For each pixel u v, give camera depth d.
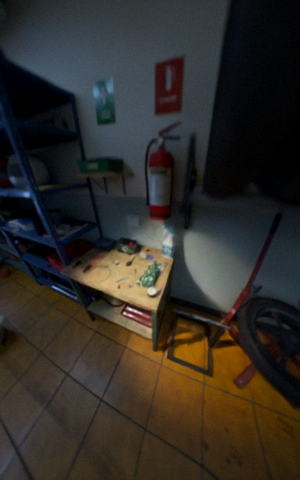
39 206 0.664
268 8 0.098
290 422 0.597
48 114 0.834
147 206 0.910
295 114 0.144
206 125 0.579
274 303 0.825
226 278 0.958
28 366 0.818
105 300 1.094
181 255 1.009
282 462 0.507
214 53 0.445
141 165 0.785
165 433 0.588
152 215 0.744
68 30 0.554
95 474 0.483
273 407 0.650
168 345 0.995
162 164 0.591
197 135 0.612
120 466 0.500
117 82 0.610
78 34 0.550
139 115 0.655
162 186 0.643
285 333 0.656
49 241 0.850
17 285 1.501
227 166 0.233
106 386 0.763
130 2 0.442
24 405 0.646
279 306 0.802
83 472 0.486
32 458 0.510
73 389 0.736
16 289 1.444
